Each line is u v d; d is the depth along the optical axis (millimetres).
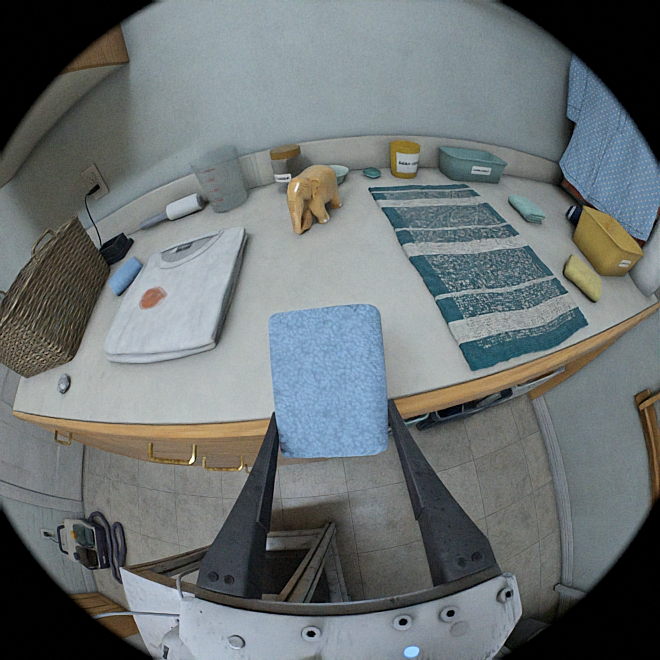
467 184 516
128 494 910
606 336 236
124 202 520
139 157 428
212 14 159
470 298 305
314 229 433
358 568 713
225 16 175
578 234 346
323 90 400
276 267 385
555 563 440
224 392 276
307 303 336
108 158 385
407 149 462
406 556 717
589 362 606
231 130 453
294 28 244
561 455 726
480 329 278
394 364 273
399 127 494
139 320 321
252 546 70
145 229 586
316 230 431
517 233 381
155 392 283
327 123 479
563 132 384
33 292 226
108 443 432
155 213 574
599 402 534
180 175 518
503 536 660
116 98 253
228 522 79
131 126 343
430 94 401
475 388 243
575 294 293
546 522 618
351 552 762
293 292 350
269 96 396
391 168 541
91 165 370
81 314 375
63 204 413
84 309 386
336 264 373
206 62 276
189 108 368
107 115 279
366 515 855
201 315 307
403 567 687
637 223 217
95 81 161
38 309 241
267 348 303
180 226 536
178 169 502
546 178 556
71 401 282
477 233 386
